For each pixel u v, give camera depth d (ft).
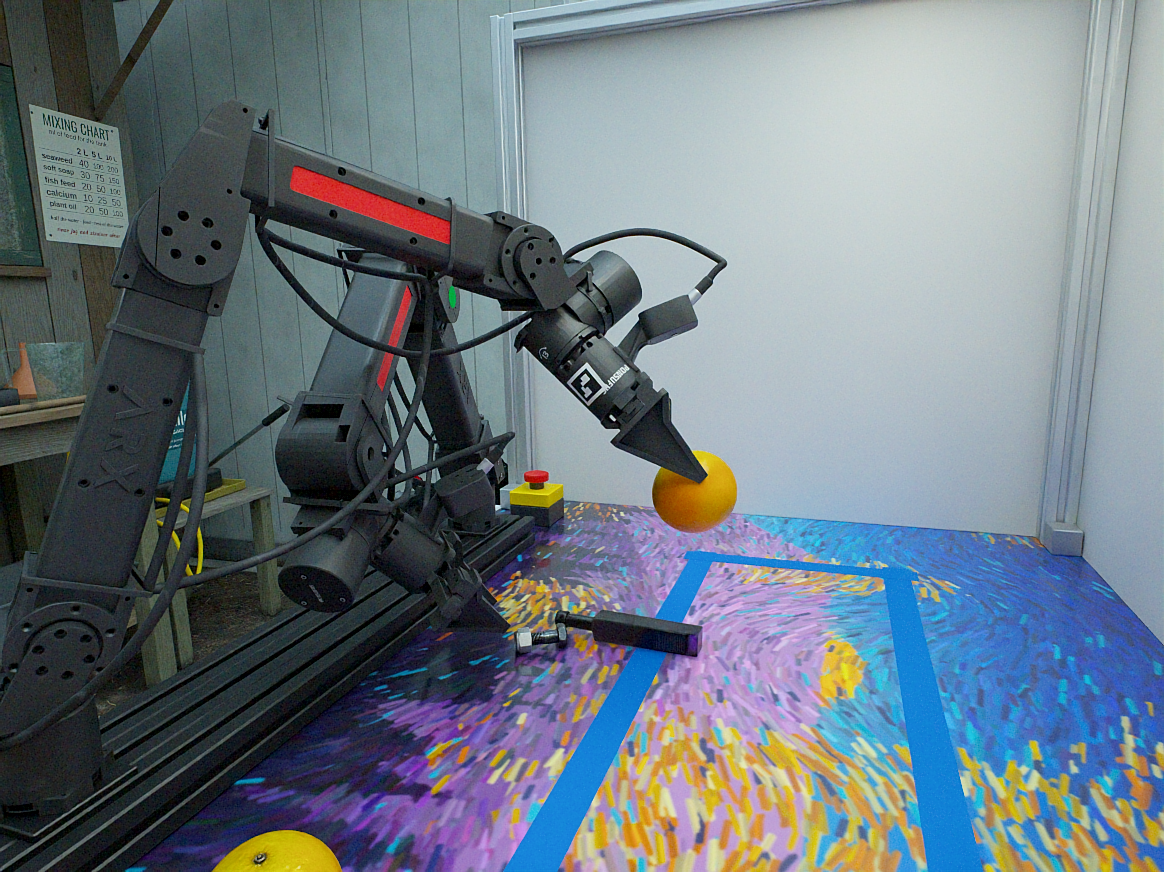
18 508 7.025
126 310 1.460
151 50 9.160
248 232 9.253
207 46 8.923
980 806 1.678
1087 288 3.172
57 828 1.473
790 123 3.527
